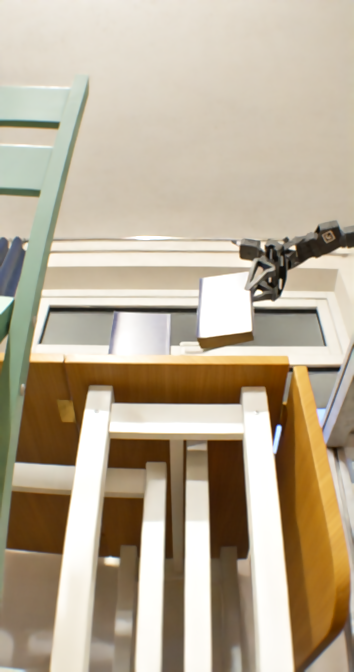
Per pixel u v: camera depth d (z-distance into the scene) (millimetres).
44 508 1180
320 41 1971
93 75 2085
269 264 1163
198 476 884
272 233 2588
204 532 802
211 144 2297
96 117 2211
